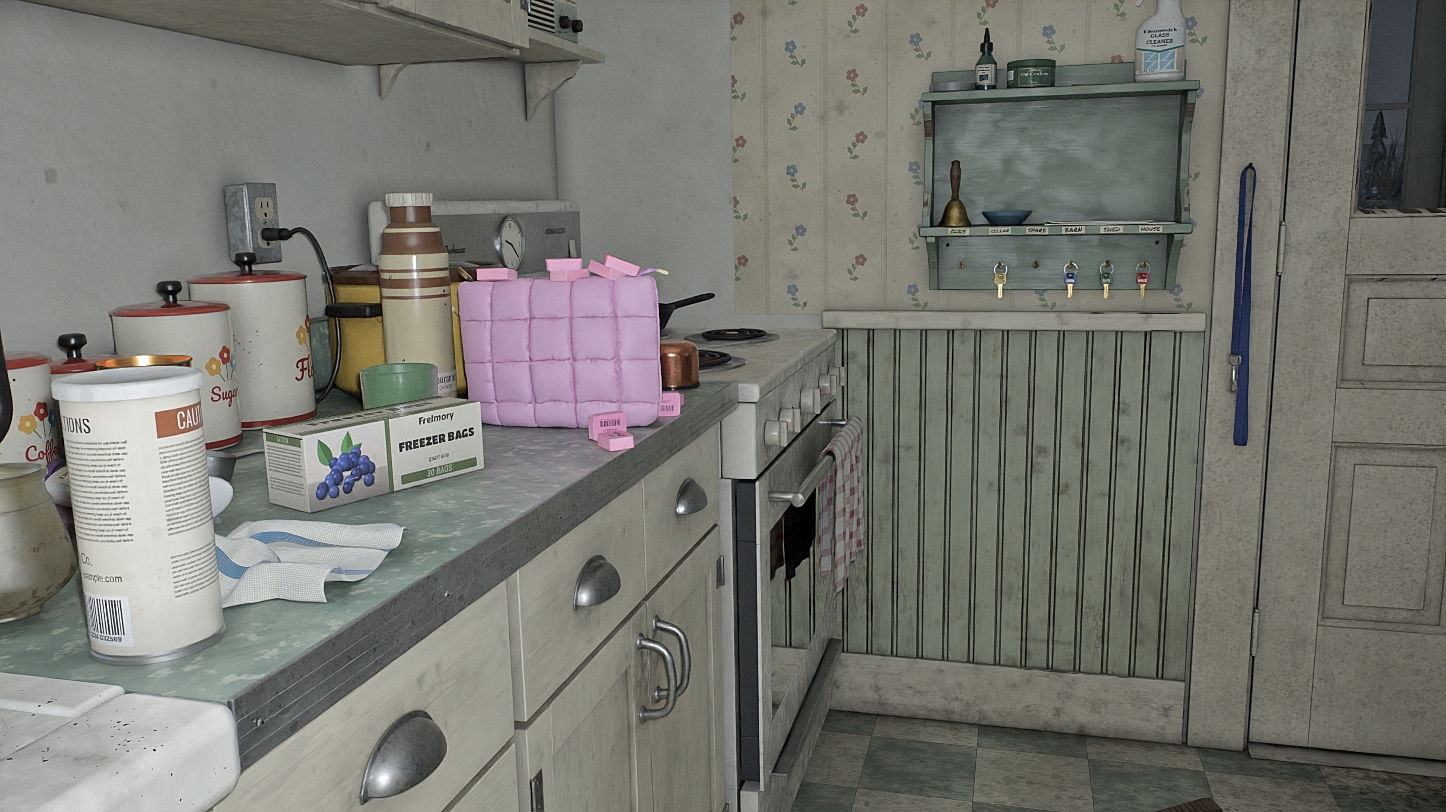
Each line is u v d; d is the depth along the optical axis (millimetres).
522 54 2216
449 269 1360
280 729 633
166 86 1375
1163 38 2076
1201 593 2309
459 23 1436
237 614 726
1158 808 2134
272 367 1345
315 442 965
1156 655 2366
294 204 1624
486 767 964
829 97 2348
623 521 1274
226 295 1315
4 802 485
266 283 1329
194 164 1425
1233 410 2229
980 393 2366
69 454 633
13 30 1165
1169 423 2277
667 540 1438
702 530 1600
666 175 2473
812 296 2433
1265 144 2130
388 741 794
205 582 668
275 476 992
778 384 1798
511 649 1021
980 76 2198
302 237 1644
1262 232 2158
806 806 2167
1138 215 2219
